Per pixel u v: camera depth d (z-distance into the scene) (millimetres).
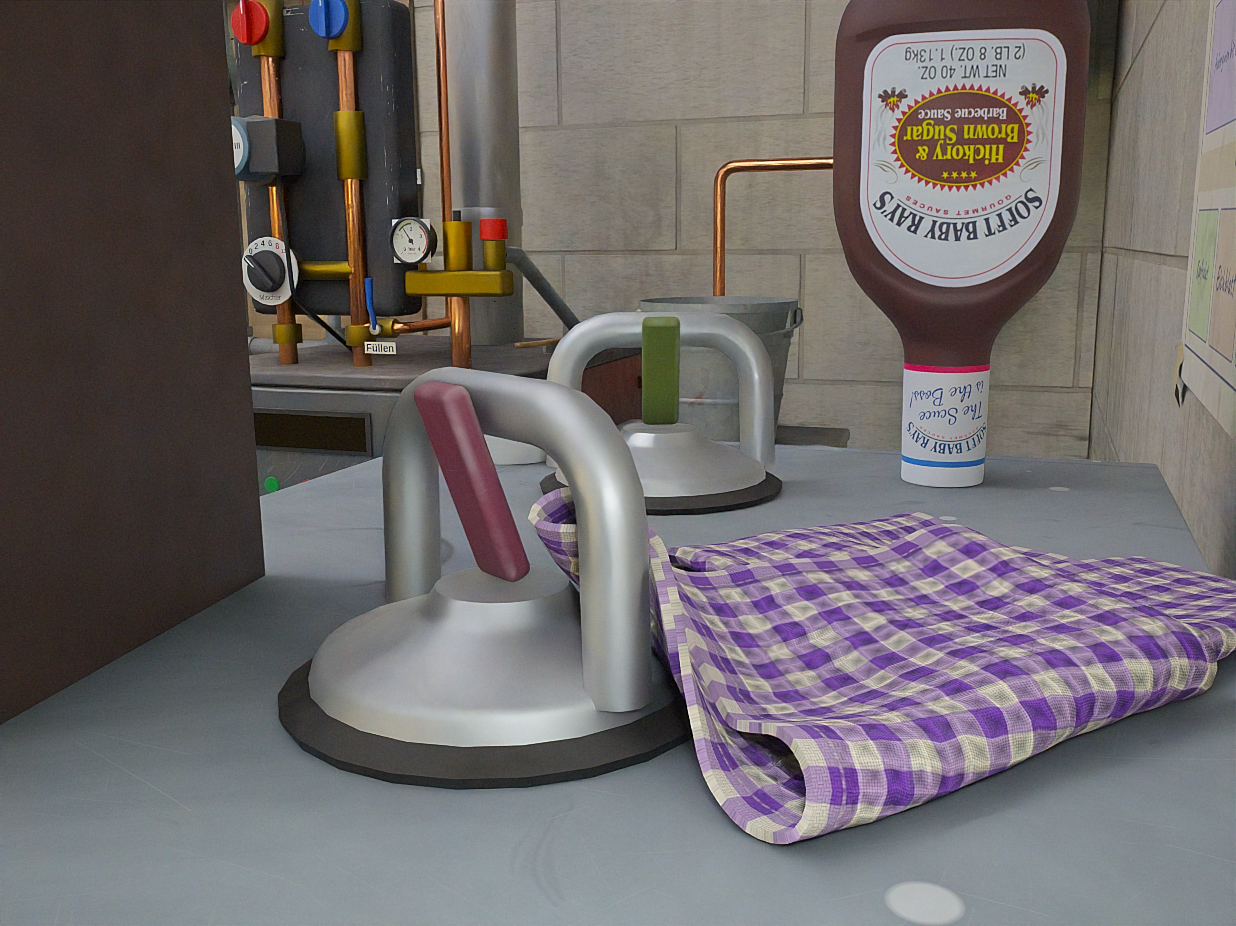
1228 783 253
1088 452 2114
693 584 327
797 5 2107
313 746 269
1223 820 237
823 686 286
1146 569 401
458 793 252
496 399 283
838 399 2212
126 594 340
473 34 1856
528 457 628
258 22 1545
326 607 383
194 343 372
